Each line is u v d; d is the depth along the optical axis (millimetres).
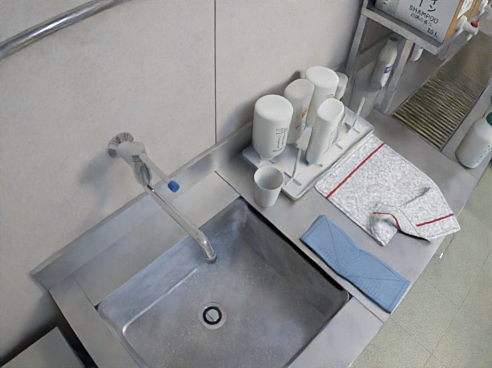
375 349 1489
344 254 851
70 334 998
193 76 724
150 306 975
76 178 656
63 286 775
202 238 603
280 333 946
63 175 626
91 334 714
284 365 891
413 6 914
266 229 952
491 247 1816
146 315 959
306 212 931
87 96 563
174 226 890
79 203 703
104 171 704
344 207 939
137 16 536
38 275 708
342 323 756
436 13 874
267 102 883
